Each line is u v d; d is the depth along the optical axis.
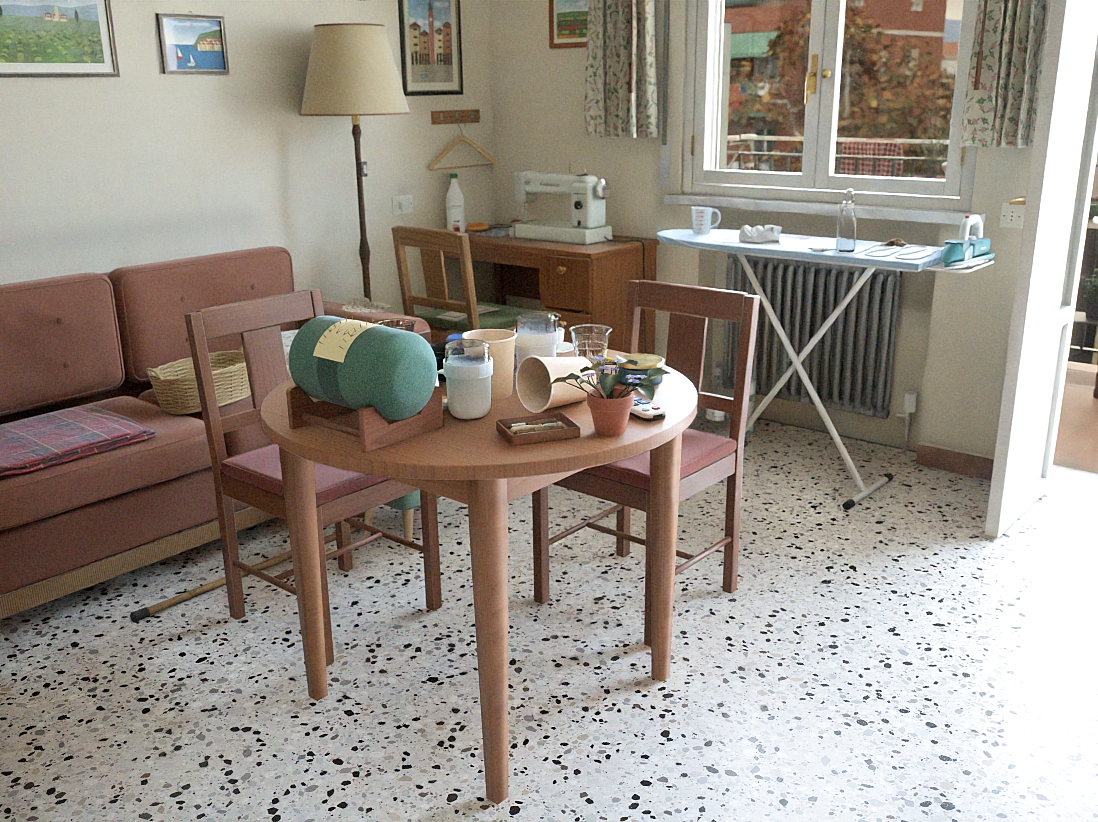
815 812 2.073
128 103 3.576
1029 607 2.865
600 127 4.378
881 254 3.342
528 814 2.079
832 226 4.094
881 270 3.901
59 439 2.875
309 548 2.360
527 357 2.132
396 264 4.640
